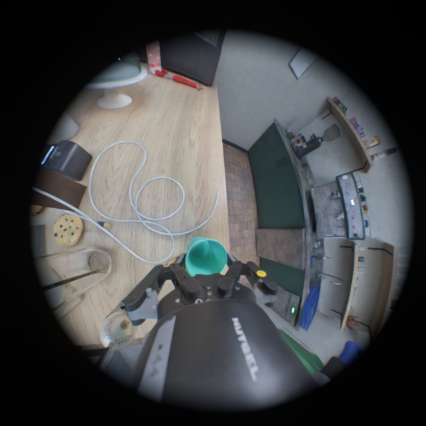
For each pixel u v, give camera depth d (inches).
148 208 6.59
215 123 11.22
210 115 10.97
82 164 3.23
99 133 3.98
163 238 6.99
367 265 16.31
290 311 30.92
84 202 3.78
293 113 29.06
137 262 5.68
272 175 45.73
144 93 5.81
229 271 3.22
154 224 6.74
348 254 23.74
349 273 21.99
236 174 58.14
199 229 8.63
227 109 32.05
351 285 17.49
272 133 39.67
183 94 8.79
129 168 5.79
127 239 5.51
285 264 37.07
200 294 2.09
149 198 6.67
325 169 31.58
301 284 29.50
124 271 5.02
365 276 16.14
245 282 52.76
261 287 2.70
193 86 9.50
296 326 25.29
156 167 7.04
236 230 52.98
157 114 6.92
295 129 38.39
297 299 29.47
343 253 25.78
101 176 4.52
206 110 10.71
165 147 7.49
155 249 6.56
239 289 2.43
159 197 7.11
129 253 5.46
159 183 7.15
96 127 3.72
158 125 7.05
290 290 33.81
